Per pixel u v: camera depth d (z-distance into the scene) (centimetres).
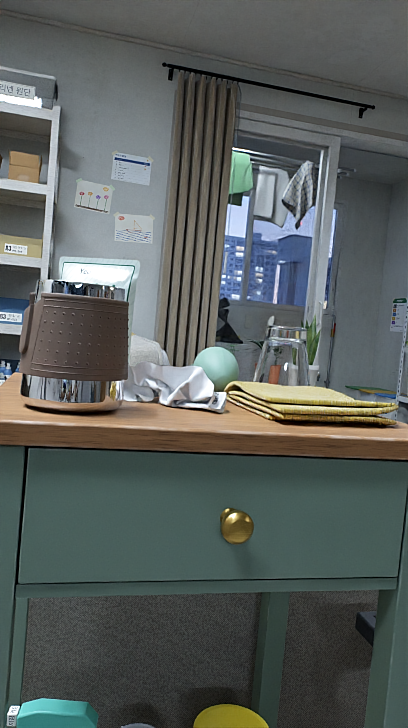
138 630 88.4
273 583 51.0
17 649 77.0
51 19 289.4
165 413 53.5
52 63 293.1
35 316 48.0
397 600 53.8
